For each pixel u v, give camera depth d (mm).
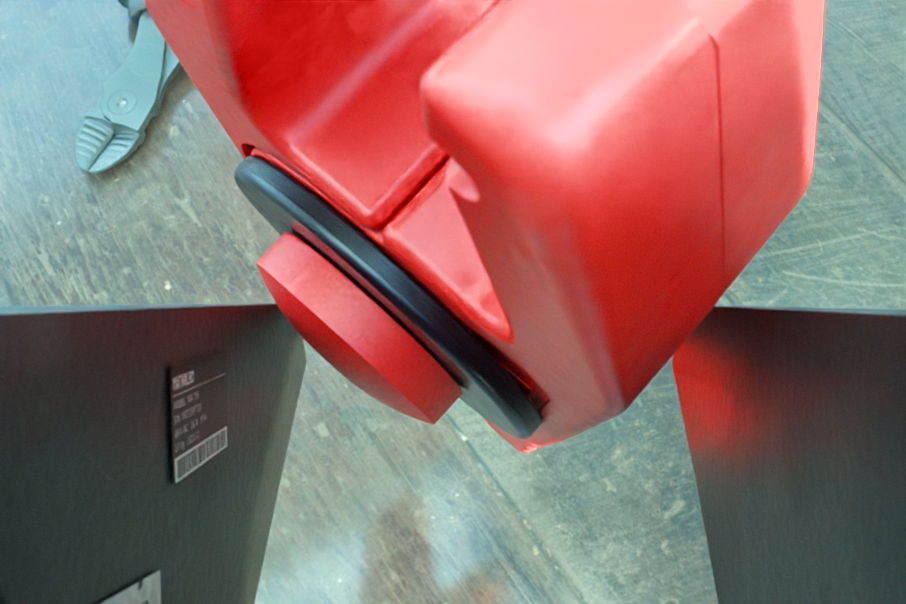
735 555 96
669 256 59
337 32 88
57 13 357
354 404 282
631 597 257
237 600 96
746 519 92
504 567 260
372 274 91
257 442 107
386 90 91
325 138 90
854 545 63
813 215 324
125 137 320
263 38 75
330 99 91
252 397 105
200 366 84
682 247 60
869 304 307
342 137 90
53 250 303
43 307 75
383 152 89
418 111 90
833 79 357
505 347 86
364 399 283
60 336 56
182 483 79
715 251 66
